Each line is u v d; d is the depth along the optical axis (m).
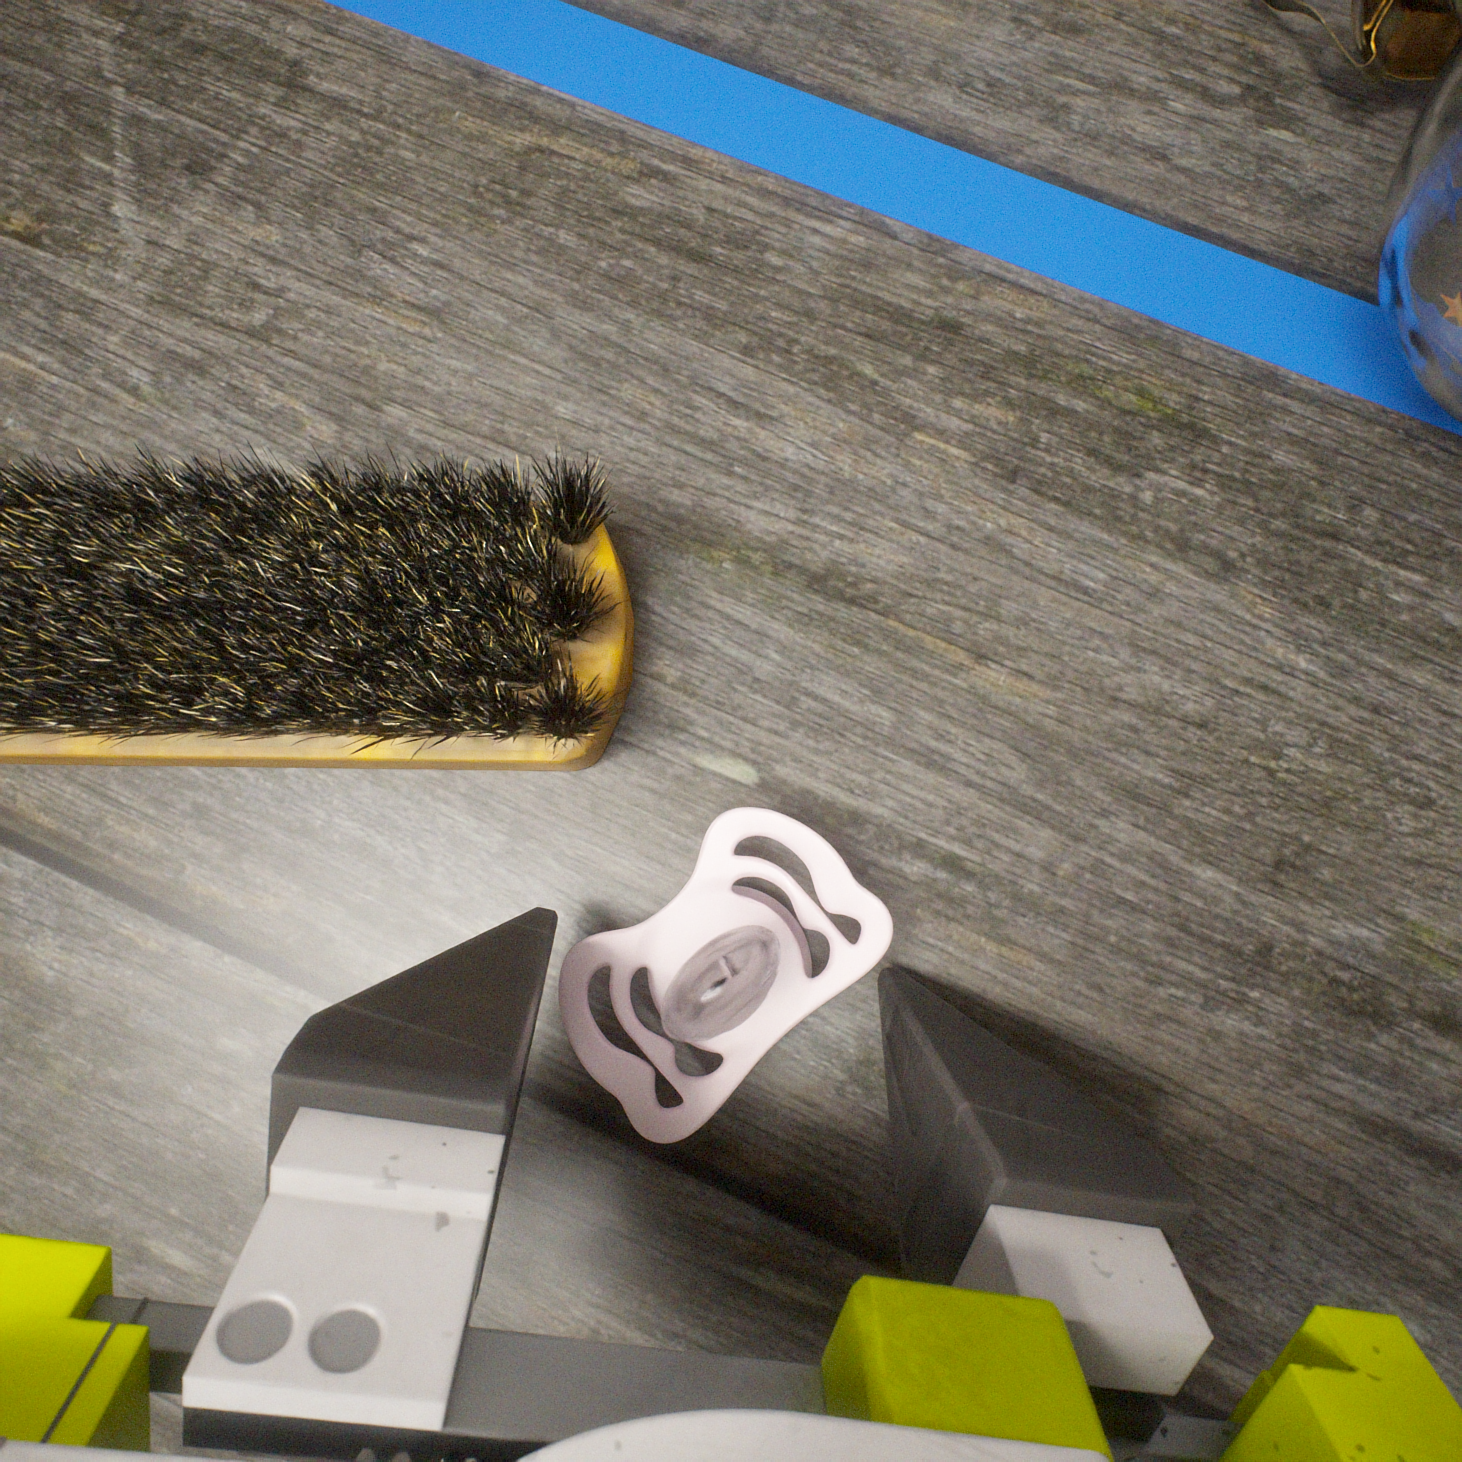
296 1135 0.104
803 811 0.188
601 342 0.203
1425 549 0.192
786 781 0.189
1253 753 0.187
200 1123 0.183
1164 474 0.196
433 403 0.202
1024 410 0.199
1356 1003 0.180
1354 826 0.185
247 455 0.202
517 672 0.162
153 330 0.206
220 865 0.190
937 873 0.186
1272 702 0.189
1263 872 0.184
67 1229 0.181
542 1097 0.182
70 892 0.190
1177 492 0.195
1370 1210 0.175
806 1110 0.180
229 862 0.190
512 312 0.205
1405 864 0.184
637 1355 0.100
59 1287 0.099
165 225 0.210
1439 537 0.193
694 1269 0.177
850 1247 0.176
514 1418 0.092
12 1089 0.184
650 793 0.189
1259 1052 0.179
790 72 0.211
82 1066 0.185
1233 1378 0.172
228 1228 0.180
